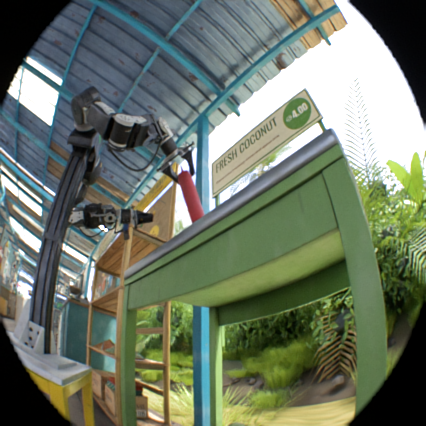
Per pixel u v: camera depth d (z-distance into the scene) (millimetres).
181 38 1592
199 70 1764
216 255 424
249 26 1456
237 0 1272
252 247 361
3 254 3672
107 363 1742
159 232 1705
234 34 1535
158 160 2569
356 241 219
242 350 5877
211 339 914
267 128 1144
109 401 952
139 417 917
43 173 2975
